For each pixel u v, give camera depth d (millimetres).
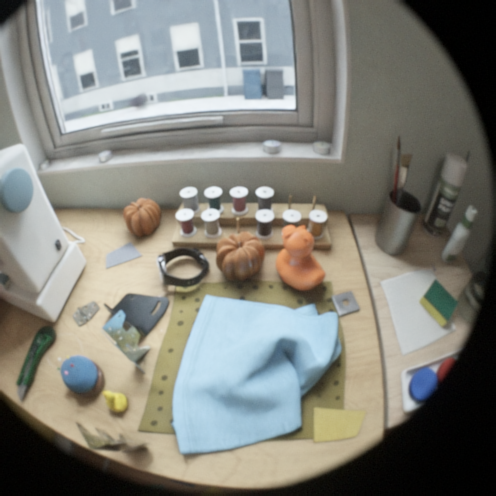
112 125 615
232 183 572
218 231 503
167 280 421
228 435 220
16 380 262
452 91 312
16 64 468
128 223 524
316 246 459
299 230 384
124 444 160
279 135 561
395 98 378
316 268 374
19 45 446
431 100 348
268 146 517
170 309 397
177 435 217
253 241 414
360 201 543
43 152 671
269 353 265
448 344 237
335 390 250
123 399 258
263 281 422
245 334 338
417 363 241
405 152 441
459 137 368
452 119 351
